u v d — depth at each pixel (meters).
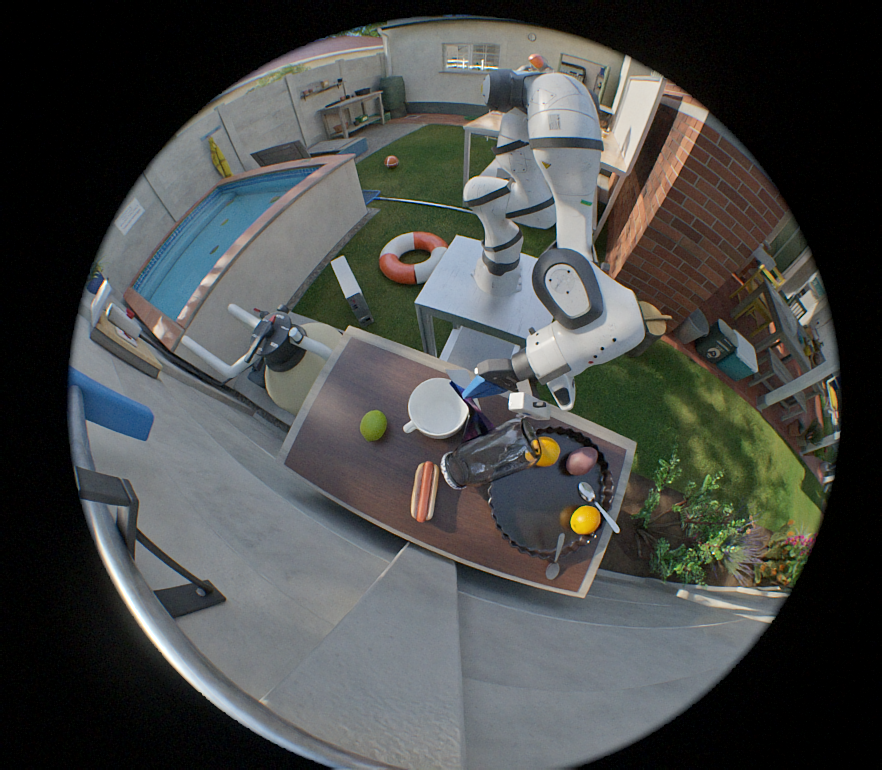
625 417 1.575
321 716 0.063
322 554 0.391
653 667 0.216
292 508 0.523
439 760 0.050
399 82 2.642
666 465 1.169
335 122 2.870
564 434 0.608
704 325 1.594
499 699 0.161
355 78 2.235
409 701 0.108
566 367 0.361
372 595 0.266
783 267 1.700
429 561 0.507
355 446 0.598
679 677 0.157
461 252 0.934
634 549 1.299
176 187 1.267
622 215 1.713
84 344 0.188
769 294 1.200
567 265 0.297
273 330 0.867
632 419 1.571
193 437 0.478
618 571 1.269
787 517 1.158
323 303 1.832
